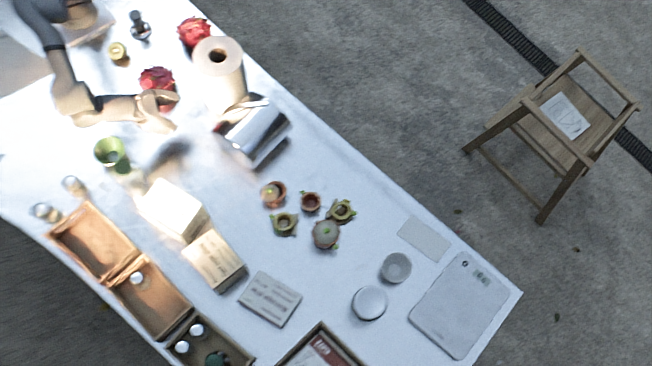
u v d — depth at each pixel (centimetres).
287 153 159.1
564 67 231.4
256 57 258.4
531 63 314.8
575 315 267.1
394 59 284.5
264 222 149.8
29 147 133.6
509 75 306.6
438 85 287.9
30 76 139.8
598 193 298.2
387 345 149.3
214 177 149.3
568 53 328.0
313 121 165.4
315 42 272.2
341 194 160.2
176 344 123.6
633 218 300.2
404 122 273.1
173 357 124.1
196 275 138.4
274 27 267.4
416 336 152.9
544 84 224.3
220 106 151.8
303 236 152.1
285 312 138.4
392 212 163.6
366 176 164.9
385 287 154.9
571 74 322.8
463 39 304.6
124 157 141.8
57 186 132.6
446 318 155.5
